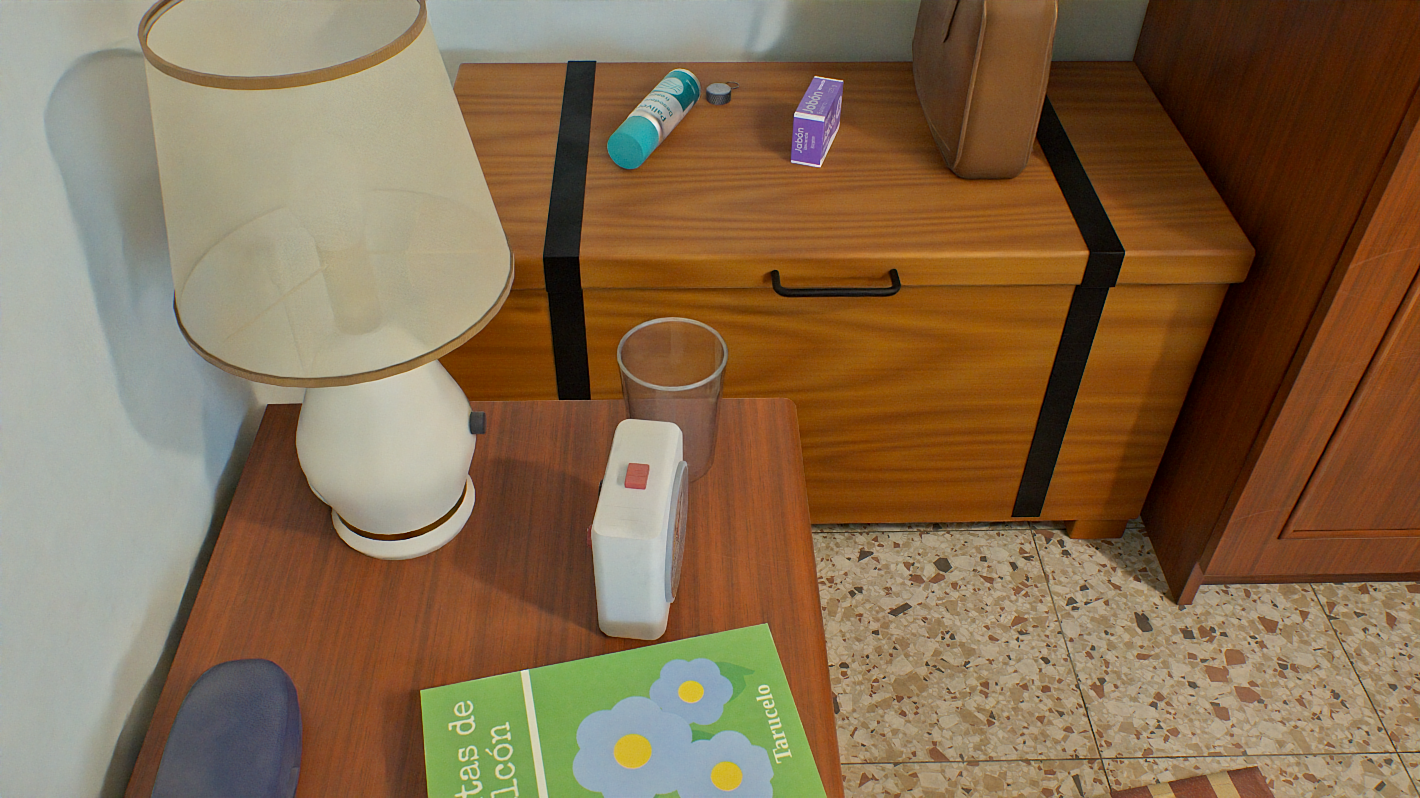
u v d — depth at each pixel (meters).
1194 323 1.252
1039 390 1.312
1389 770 1.270
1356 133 1.043
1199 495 1.364
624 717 0.619
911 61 1.474
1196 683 1.349
